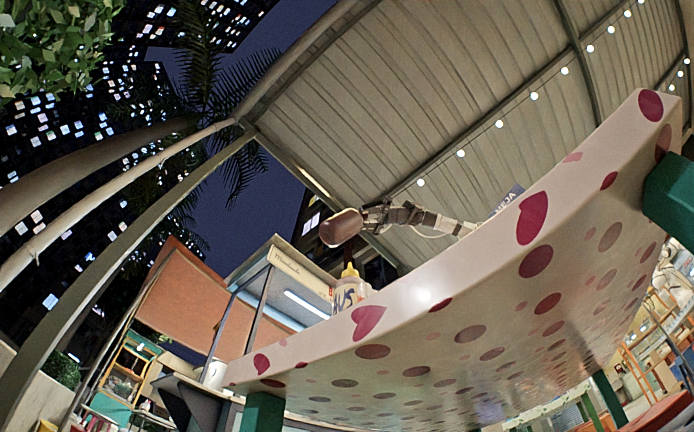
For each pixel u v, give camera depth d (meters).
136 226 0.690
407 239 2.693
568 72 1.583
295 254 1.860
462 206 2.428
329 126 2.052
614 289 0.187
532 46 1.519
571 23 1.233
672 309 1.029
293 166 2.118
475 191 2.329
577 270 0.161
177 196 0.922
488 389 0.330
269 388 0.293
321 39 1.663
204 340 3.322
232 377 0.316
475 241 0.191
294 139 2.112
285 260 1.801
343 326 0.241
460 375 0.268
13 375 0.169
